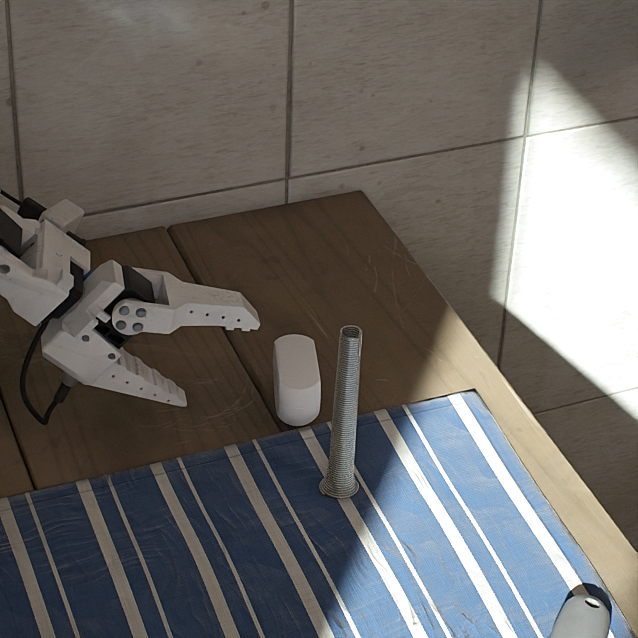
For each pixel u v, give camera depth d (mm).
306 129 1221
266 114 1201
